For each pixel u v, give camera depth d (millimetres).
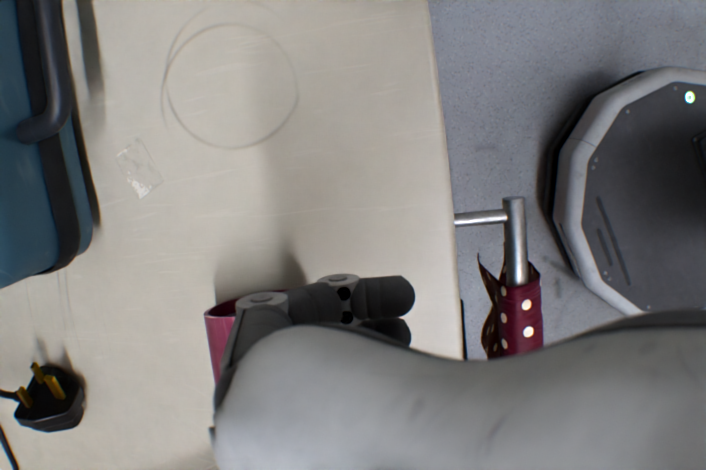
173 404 311
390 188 245
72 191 253
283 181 255
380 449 51
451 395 51
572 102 1004
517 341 328
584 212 834
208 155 260
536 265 1116
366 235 254
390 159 242
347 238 257
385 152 241
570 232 854
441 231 246
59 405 295
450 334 259
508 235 317
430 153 237
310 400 59
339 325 70
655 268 829
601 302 1104
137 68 255
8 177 206
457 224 323
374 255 256
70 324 312
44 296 312
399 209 247
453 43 1026
